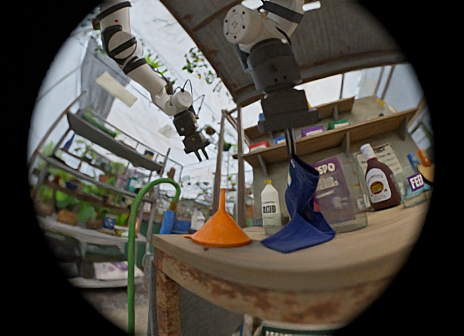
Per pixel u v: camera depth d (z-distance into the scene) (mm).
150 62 1170
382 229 65
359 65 658
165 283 115
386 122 295
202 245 152
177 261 121
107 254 684
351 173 151
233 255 113
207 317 167
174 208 293
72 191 521
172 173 1805
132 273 134
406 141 250
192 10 584
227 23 117
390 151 317
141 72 231
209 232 173
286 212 552
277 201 489
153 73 261
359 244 63
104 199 823
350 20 368
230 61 1089
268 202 487
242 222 725
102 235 497
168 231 247
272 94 170
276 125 194
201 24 692
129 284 115
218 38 866
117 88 1305
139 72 228
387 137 345
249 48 152
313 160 592
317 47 769
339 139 473
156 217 1321
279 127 193
